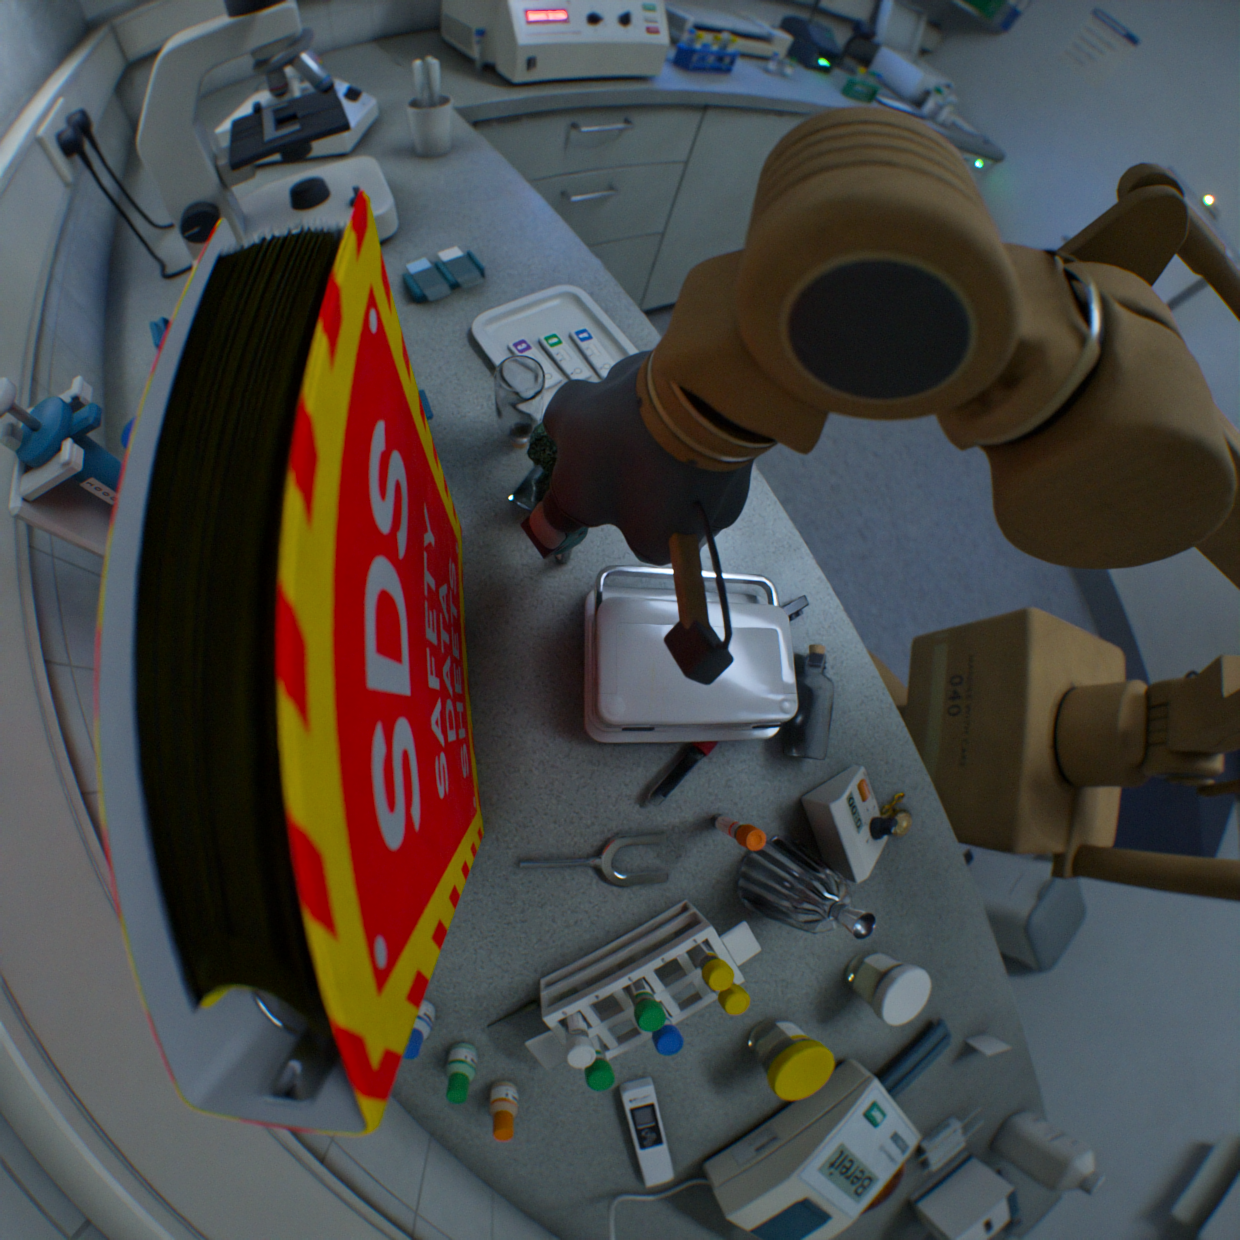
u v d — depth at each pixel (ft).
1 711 0.407
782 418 0.472
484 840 1.181
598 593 1.234
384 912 0.364
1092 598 5.643
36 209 0.543
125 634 0.270
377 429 0.492
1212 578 3.679
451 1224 0.651
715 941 1.036
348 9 1.614
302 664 0.291
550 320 1.536
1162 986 2.017
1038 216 3.918
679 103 2.339
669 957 1.009
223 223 0.330
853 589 4.959
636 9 1.658
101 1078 0.248
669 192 3.282
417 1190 0.688
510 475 1.397
